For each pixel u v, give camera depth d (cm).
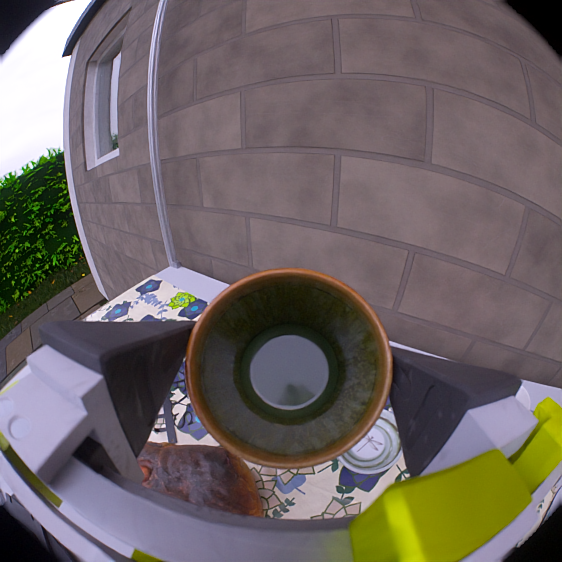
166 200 59.9
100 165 76.0
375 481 18.5
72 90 68.4
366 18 16.0
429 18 10.3
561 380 18.4
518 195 18.9
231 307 8.9
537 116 9.4
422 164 26.5
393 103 23.8
